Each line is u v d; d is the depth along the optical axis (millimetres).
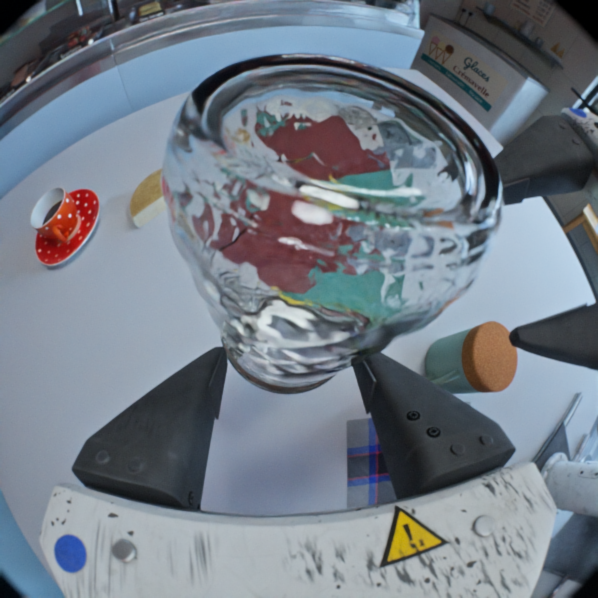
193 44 412
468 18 1080
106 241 355
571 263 469
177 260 357
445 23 1020
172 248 362
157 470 56
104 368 303
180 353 322
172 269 353
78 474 51
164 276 349
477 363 247
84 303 324
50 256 324
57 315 312
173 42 381
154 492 52
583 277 466
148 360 314
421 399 85
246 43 472
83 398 286
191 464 68
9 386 263
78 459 52
